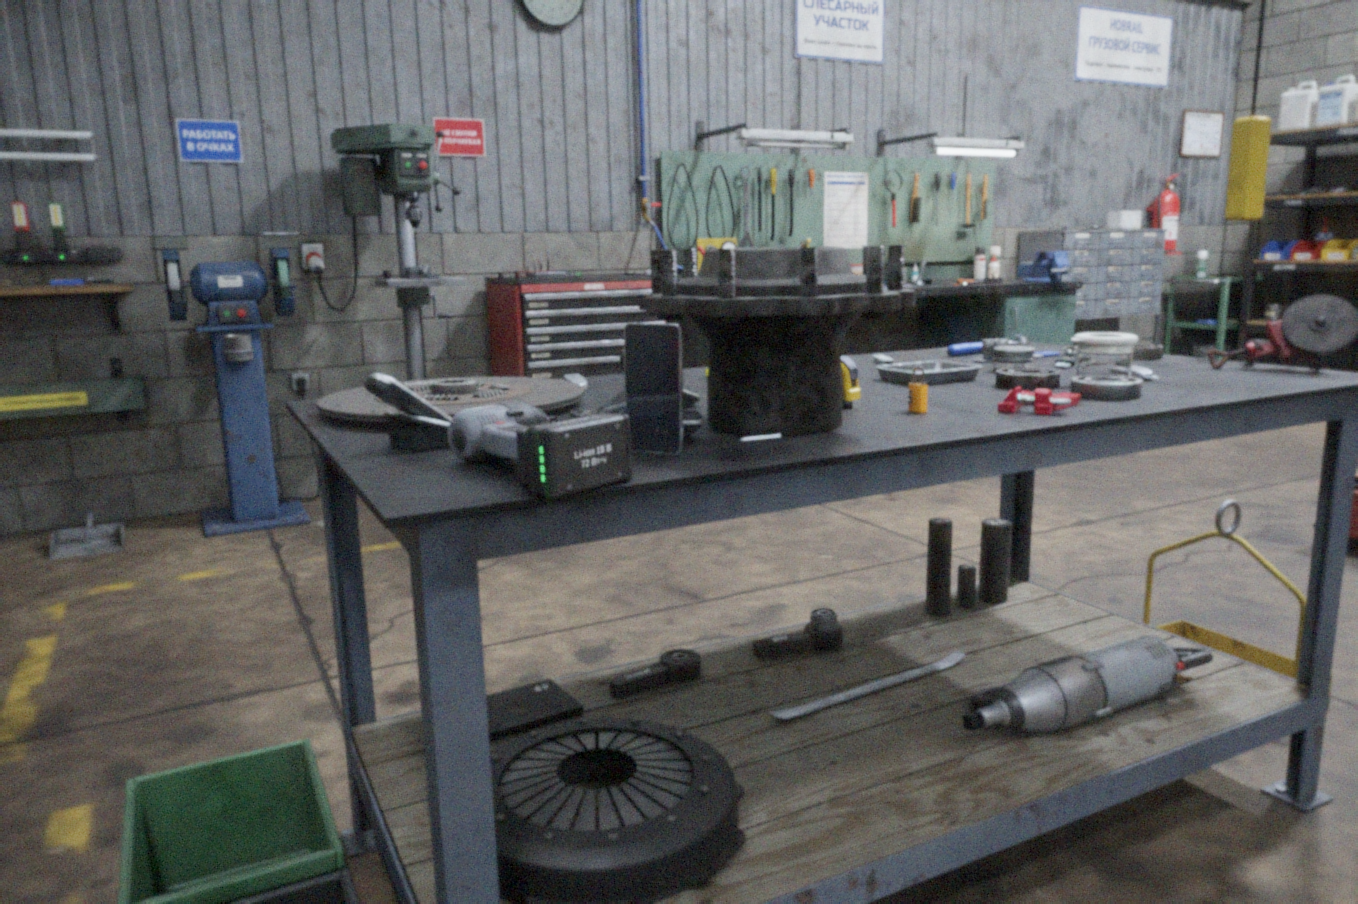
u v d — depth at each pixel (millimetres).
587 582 3313
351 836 1877
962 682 1981
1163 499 4230
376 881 1753
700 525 3970
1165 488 4416
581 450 1025
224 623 3005
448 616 1043
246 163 4172
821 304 1201
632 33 4866
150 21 3934
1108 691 1778
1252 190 2135
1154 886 1699
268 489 4093
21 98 3782
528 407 1229
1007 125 6100
